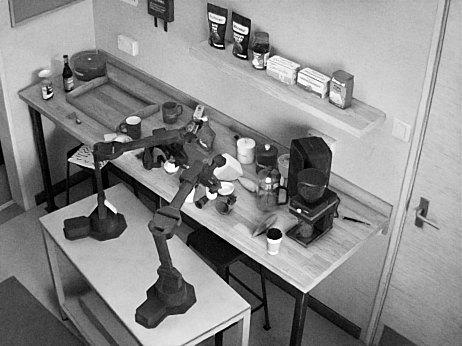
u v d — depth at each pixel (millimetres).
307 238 2905
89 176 4694
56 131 4298
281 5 2980
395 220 3046
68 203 4061
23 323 3632
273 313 3770
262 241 2918
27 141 4151
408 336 3336
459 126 2592
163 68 3811
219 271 3180
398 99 2754
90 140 3485
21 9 3654
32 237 4202
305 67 3049
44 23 3836
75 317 3498
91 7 4044
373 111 2836
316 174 2767
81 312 3529
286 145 3372
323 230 2932
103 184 4246
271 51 3156
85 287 3883
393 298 3298
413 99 2698
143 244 3106
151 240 3129
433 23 2466
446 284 3001
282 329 3678
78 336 3589
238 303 2837
